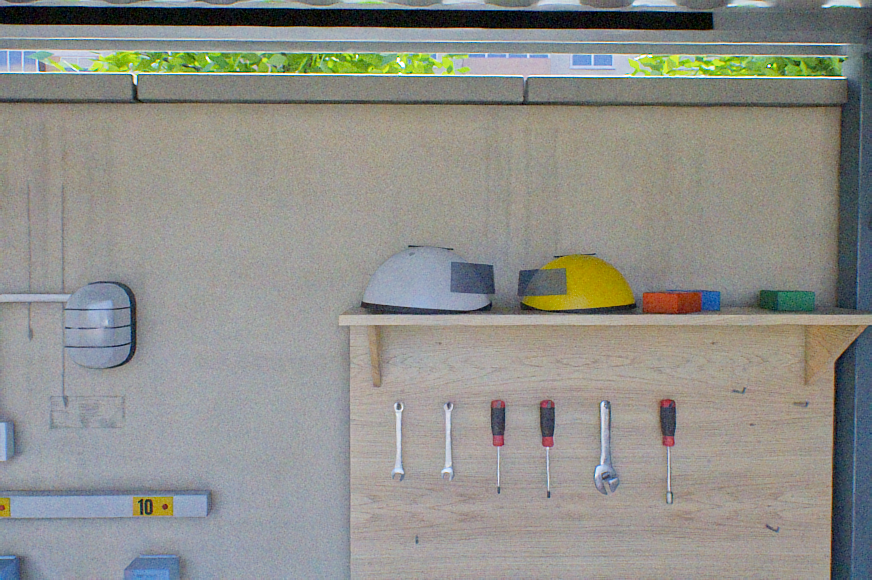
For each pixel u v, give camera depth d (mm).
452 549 1771
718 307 1651
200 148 1770
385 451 1760
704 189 1799
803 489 1785
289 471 1799
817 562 1791
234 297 1783
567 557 1777
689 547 1783
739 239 1805
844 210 1772
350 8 1684
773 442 1780
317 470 1800
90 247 1771
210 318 1783
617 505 1776
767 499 1784
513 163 1787
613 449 1772
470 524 1770
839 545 1792
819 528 1789
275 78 1730
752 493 1782
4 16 1668
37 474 1786
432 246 1622
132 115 1764
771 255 1808
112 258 1773
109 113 1763
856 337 1725
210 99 1732
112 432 1786
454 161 1784
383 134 1778
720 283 1807
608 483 1739
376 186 1782
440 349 1755
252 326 1786
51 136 1761
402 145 1780
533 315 1504
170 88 1725
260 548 1803
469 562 1773
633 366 1766
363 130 1777
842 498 1780
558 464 1770
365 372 1753
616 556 1780
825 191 1806
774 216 1805
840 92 1760
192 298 1781
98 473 1789
